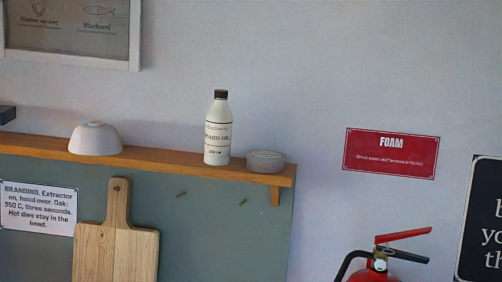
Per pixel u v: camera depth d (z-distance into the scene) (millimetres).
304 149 1480
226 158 1425
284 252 1520
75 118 1557
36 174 1581
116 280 1537
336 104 1445
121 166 1433
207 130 1411
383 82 1417
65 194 1578
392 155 1447
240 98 1478
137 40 1465
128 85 1516
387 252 1389
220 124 1396
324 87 1440
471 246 1461
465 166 1429
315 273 1545
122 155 1450
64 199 1582
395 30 1388
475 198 1435
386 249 1376
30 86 1557
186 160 1448
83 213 1584
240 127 1494
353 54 1414
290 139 1480
